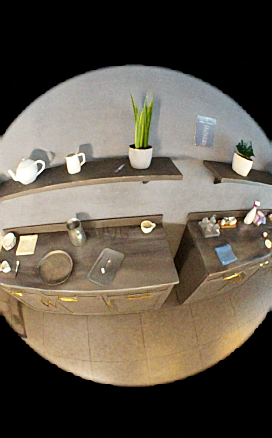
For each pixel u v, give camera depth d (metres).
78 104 0.577
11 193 0.644
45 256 0.999
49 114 0.573
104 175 0.703
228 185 1.070
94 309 1.278
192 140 0.801
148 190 1.047
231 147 0.826
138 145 0.676
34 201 0.966
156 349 1.241
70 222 1.047
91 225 1.192
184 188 1.063
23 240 1.101
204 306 1.564
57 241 1.118
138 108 0.646
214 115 0.665
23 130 0.585
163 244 1.115
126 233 1.186
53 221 1.131
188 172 0.969
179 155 0.875
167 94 0.585
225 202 1.202
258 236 1.153
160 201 1.127
